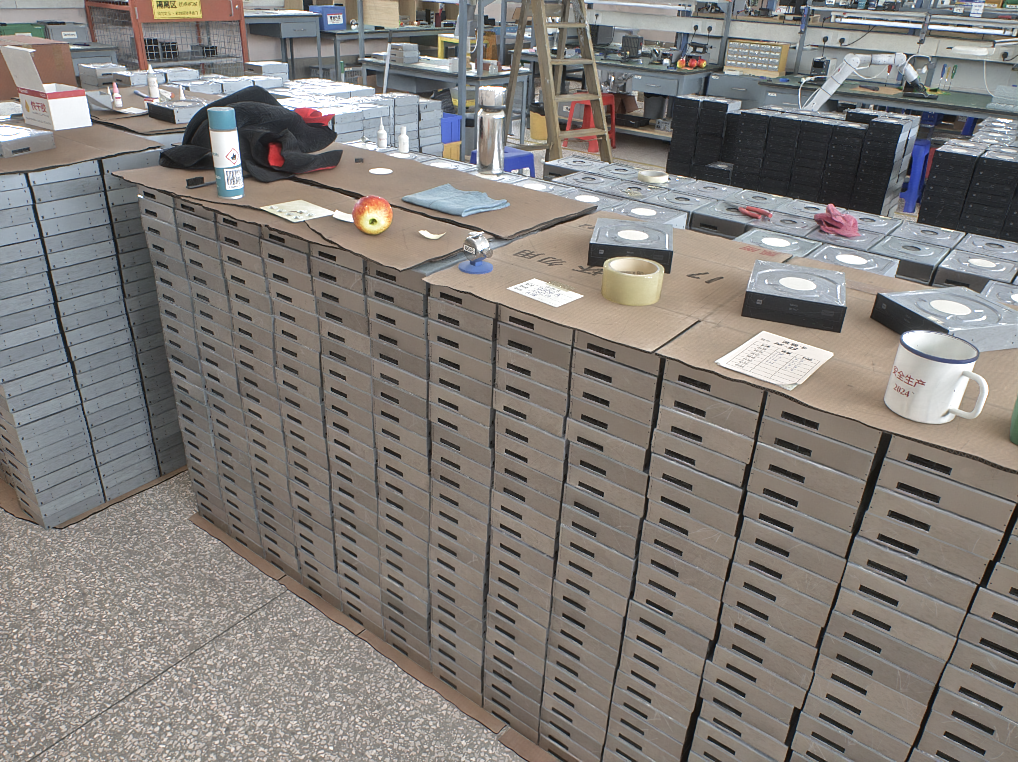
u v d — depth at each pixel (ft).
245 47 22.518
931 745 3.550
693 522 3.927
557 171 8.279
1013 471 2.862
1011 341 3.788
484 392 4.514
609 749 4.945
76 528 7.258
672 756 4.621
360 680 5.875
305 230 4.967
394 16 18.699
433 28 27.827
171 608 6.432
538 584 4.802
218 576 6.784
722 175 13.541
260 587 6.689
